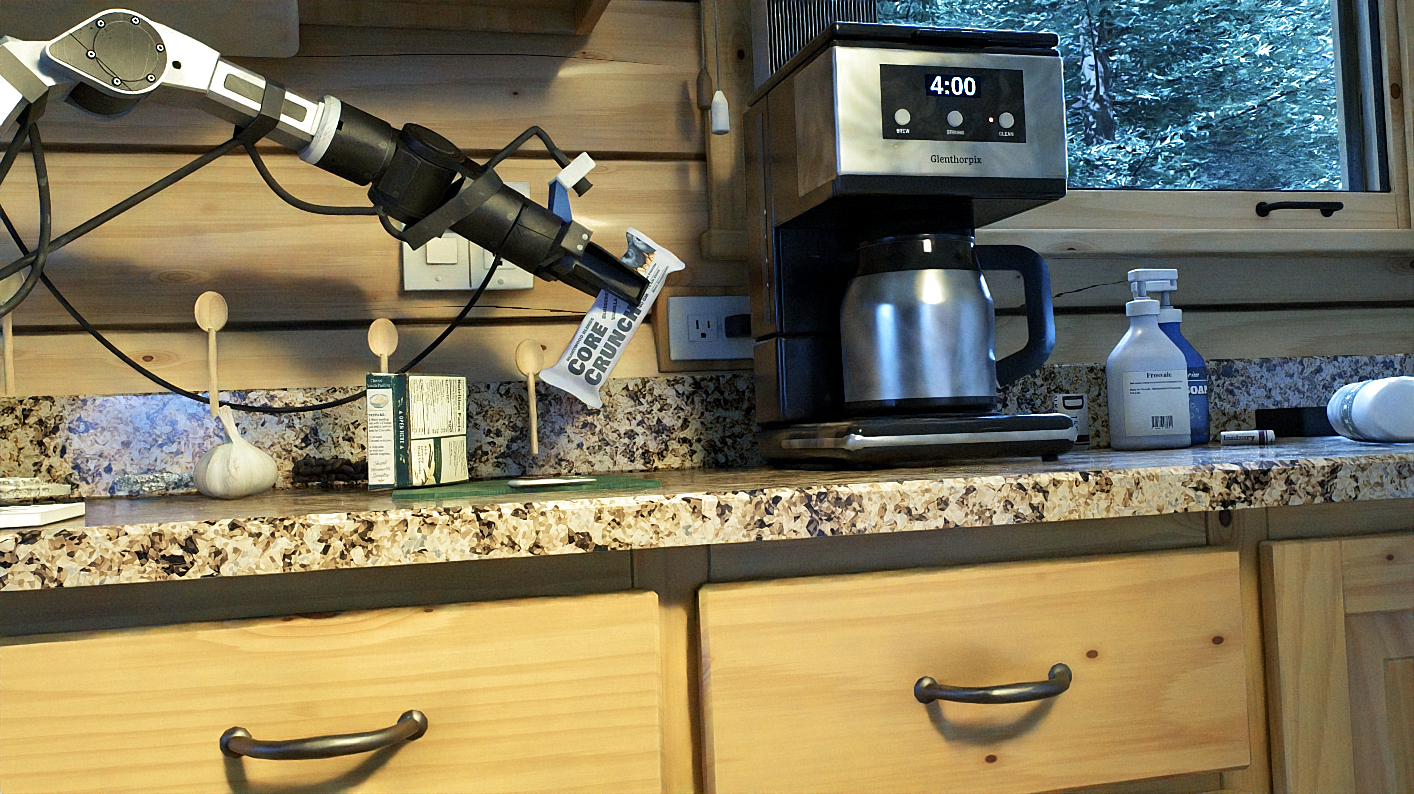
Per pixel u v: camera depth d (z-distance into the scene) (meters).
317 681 0.743
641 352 1.429
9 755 0.700
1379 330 1.690
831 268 1.235
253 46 1.236
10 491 1.078
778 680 0.815
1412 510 0.974
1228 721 0.899
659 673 0.799
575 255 1.101
